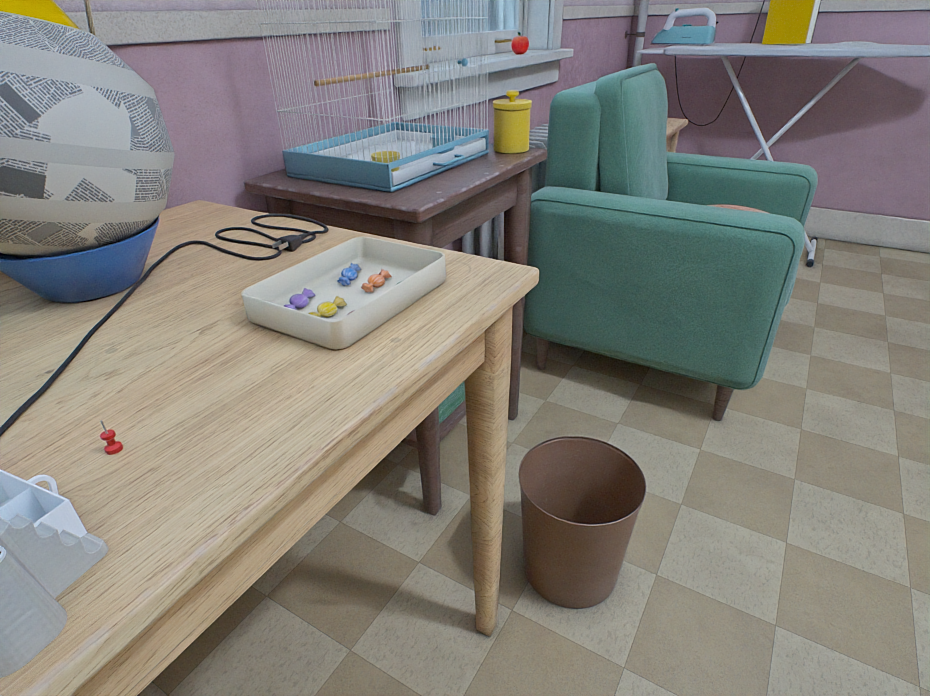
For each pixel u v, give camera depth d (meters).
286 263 0.738
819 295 2.297
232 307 0.629
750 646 1.045
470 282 0.673
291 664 1.035
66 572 0.320
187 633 0.401
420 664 1.030
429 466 1.249
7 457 0.419
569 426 1.609
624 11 2.705
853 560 1.202
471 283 0.671
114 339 0.571
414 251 0.684
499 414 0.791
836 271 2.499
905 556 1.208
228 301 0.642
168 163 0.635
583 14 2.302
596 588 1.083
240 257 0.760
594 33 2.477
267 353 0.541
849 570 1.181
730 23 2.649
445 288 0.660
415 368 0.514
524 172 1.253
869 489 1.376
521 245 1.345
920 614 1.093
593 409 1.675
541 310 1.688
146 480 0.395
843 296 2.284
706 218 1.348
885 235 2.708
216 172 1.063
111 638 0.302
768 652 1.035
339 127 1.180
